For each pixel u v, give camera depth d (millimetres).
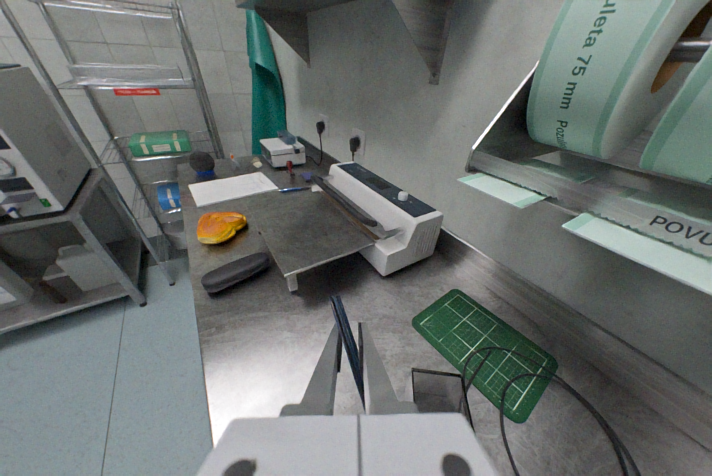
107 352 1327
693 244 170
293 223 652
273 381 415
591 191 207
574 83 223
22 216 1045
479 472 51
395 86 693
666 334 378
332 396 105
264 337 479
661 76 255
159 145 1299
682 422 382
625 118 241
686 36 238
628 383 426
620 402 416
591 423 389
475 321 530
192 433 1064
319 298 564
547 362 463
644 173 349
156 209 1905
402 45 632
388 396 92
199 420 1103
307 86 1153
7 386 1173
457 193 624
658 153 212
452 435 60
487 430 374
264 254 622
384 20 657
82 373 1236
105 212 1746
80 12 1262
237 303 541
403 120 706
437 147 634
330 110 1039
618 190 272
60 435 1037
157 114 1622
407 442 58
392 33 648
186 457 1001
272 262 654
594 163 390
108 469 961
